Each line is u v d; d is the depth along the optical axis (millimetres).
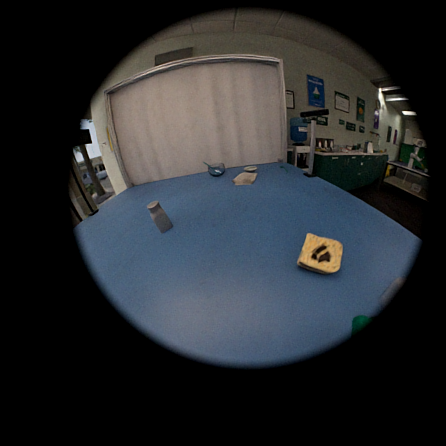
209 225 323
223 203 434
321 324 87
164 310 108
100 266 135
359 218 271
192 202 454
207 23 632
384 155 2066
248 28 809
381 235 192
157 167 790
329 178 1619
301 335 80
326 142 1701
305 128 1339
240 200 446
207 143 824
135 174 758
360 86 1507
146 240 253
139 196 551
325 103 1617
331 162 1497
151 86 514
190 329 90
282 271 185
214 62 557
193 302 132
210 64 555
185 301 131
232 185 589
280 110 814
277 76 681
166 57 842
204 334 87
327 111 415
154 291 134
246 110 776
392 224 206
